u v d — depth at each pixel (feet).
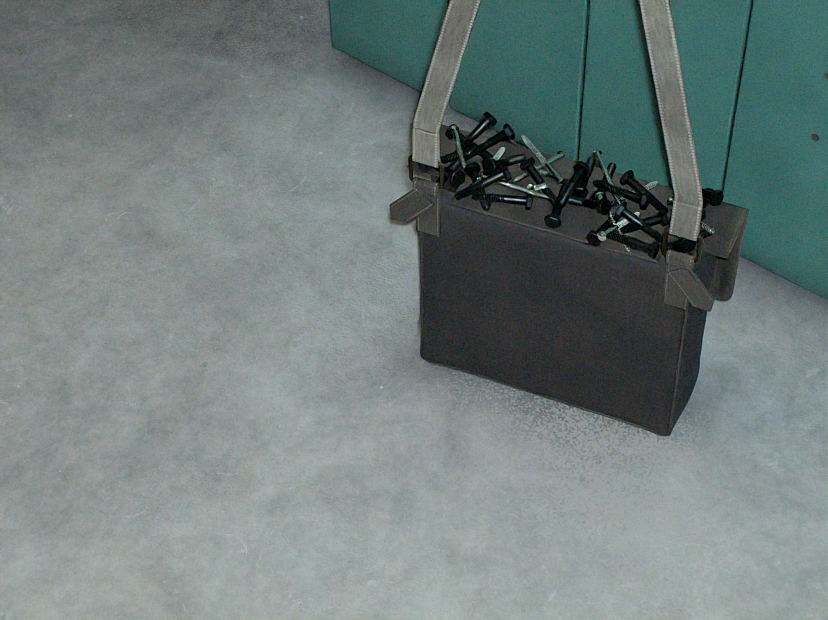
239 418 4.541
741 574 4.197
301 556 4.255
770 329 4.715
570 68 4.817
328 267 4.892
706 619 4.120
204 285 4.854
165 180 5.135
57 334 4.743
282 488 4.390
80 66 5.481
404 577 4.210
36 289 4.854
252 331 4.739
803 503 4.335
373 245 4.946
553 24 4.754
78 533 4.310
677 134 3.719
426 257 4.351
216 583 4.207
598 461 4.431
